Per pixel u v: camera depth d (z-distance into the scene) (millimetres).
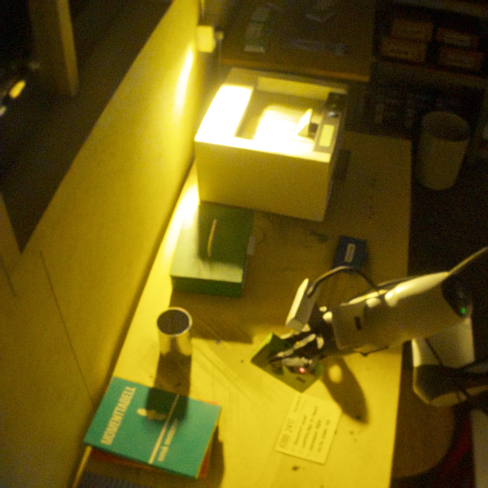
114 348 1479
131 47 1348
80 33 1399
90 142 1152
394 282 999
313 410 1377
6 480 963
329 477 1269
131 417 1316
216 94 2169
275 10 2141
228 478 1268
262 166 1669
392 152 1970
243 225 1666
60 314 1141
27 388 1026
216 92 2164
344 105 1798
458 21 2763
